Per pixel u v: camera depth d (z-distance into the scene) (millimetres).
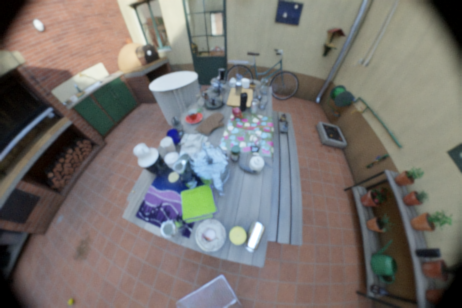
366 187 1126
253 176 648
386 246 630
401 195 628
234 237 422
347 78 1630
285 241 684
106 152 1692
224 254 435
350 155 1524
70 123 1144
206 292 779
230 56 2292
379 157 1025
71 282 609
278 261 923
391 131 885
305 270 852
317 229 1065
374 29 892
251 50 2098
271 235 711
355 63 1397
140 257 907
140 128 2026
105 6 1203
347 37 1350
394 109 838
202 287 798
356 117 1452
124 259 873
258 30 1752
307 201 1251
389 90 879
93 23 1194
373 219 830
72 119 1160
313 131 1954
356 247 897
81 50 1240
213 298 749
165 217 516
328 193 1292
